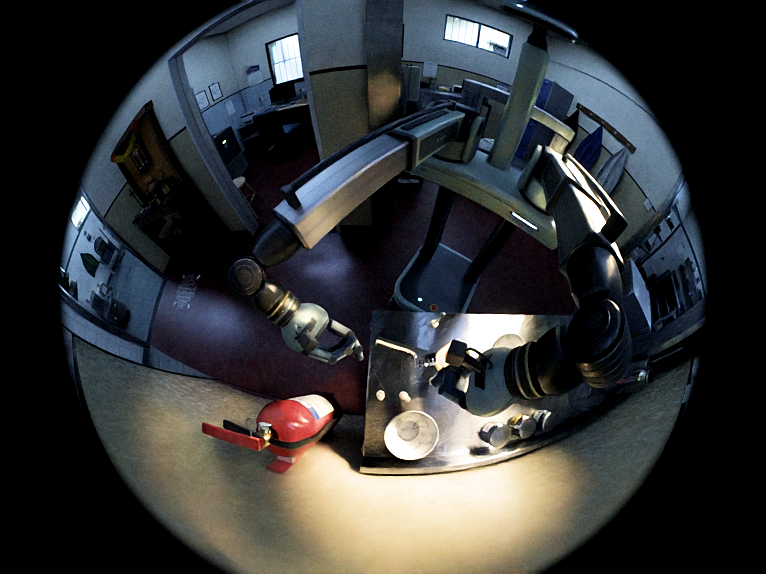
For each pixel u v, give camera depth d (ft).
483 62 4.502
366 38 1.232
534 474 0.738
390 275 5.285
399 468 1.154
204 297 4.946
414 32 3.573
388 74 1.892
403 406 1.595
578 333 0.339
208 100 3.851
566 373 0.366
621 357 0.219
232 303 4.893
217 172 3.492
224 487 0.474
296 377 4.183
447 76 5.930
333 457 1.423
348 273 5.299
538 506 0.375
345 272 5.311
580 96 2.352
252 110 6.947
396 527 0.504
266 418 1.075
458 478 1.014
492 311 4.892
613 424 0.735
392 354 1.790
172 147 2.097
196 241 5.922
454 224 6.087
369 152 1.029
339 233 5.859
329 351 1.195
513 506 0.479
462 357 0.580
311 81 1.944
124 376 0.763
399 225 6.002
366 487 0.942
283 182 7.118
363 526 0.504
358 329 4.695
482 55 4.088
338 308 4.901
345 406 3.961
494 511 0.498
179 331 4.410
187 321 4.577
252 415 2.126
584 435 0.933
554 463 0.756
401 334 1.867
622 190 2.700
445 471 1.172
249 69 4.305
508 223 2.625
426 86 6.693
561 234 0.649
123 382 0.644
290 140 9.123
